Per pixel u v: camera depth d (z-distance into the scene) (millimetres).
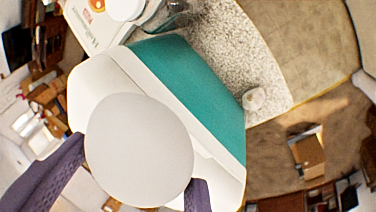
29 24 759
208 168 172
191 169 68
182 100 203
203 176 160
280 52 974
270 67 303
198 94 245
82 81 114
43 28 1133
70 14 340
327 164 1370
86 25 350
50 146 3499
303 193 1997
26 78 1581
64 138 1939
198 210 56
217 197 162
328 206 1215
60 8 1175
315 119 1143
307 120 1191
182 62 262
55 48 1687
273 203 2189
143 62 182
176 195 62
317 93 996
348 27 506
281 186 2034
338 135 1078
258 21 907
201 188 71
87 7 308
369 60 394
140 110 55
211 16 285
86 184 4008
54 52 1659
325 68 839
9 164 920
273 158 1681
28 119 2466
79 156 58
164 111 64
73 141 57
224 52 326
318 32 716
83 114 150
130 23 310
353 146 1001
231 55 324
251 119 407
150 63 192
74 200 3274
